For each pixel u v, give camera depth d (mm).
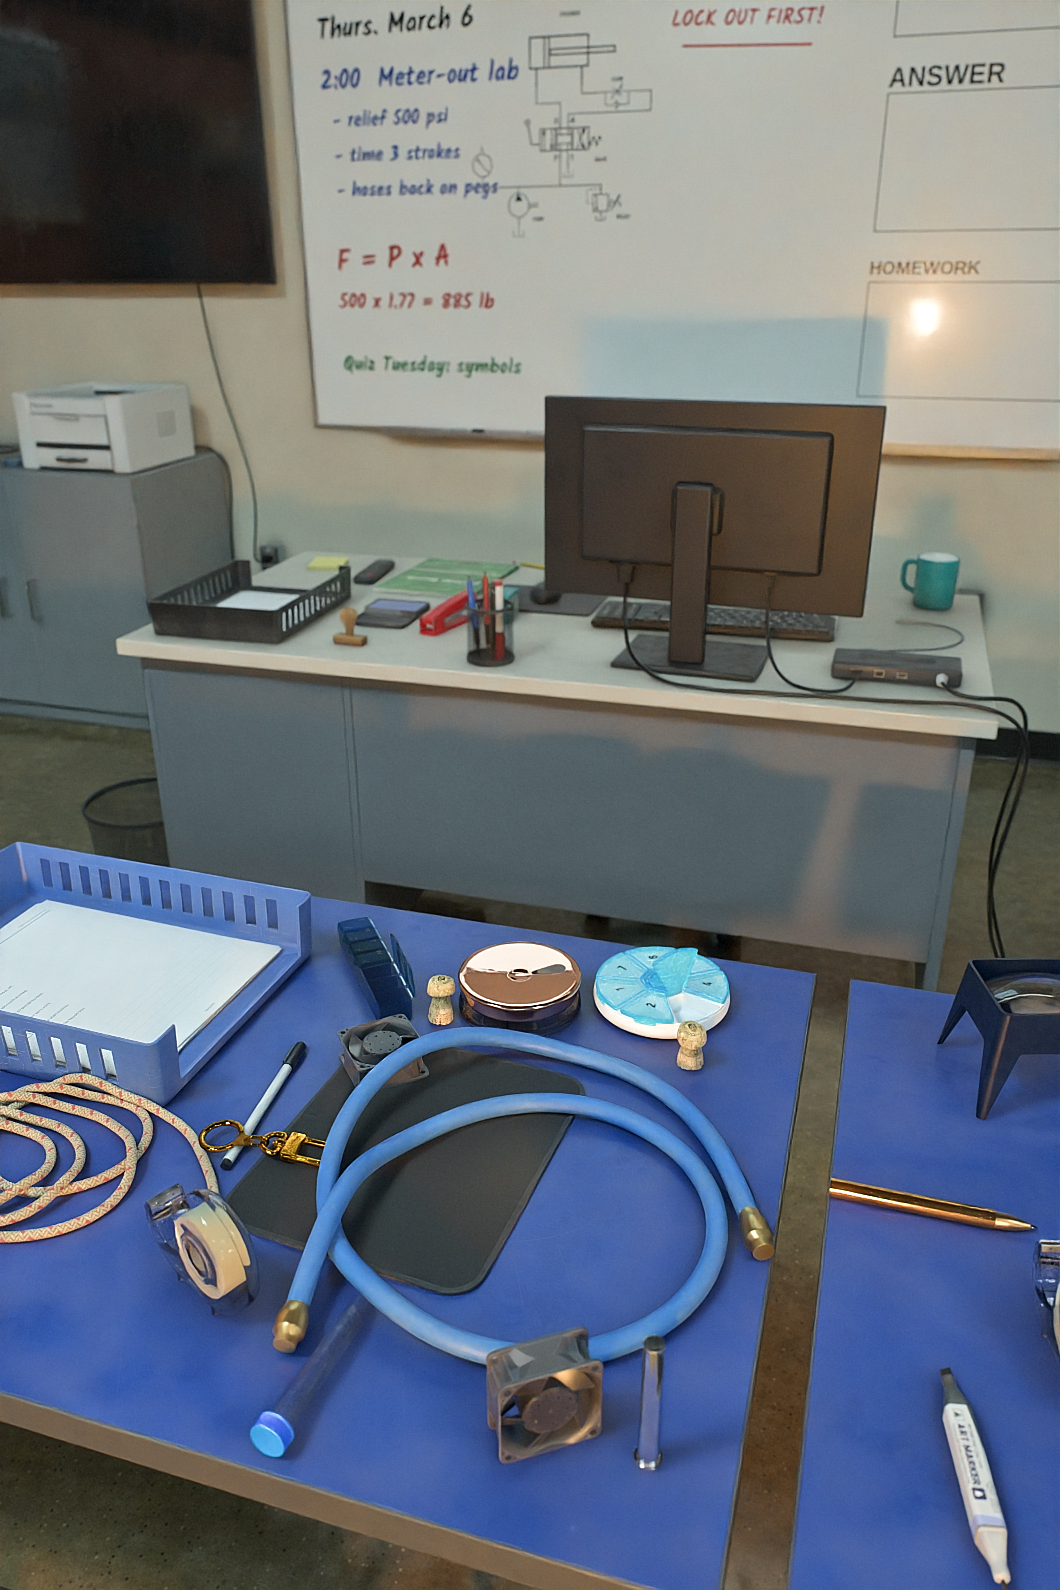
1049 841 3025
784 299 3200
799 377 3265
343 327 3589
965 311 3084
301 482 3845
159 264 3602
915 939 1937
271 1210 828
